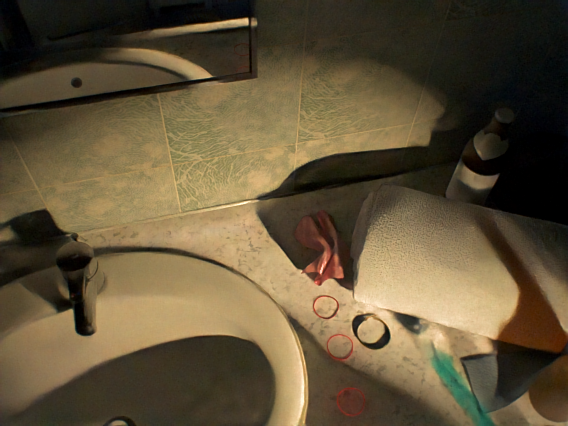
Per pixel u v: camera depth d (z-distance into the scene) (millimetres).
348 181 1077
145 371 980
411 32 824
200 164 938
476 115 1017
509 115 868
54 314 905
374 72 869
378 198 923
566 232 890
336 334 906
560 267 842
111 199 953
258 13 734
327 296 942
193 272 948
